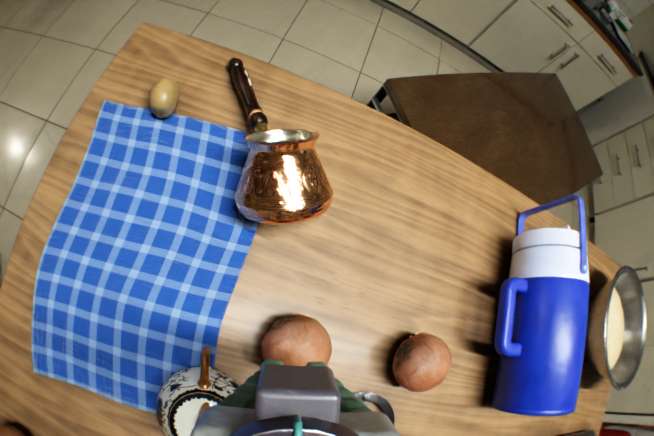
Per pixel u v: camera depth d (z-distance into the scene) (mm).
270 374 137
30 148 1035
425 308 475
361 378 424
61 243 341
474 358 483
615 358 554
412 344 404
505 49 1719
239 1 1495
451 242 513
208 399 305
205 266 397
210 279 395
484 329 500
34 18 1110
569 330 385
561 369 370
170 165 409
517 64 1781
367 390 423
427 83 1122
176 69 439
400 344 451
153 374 347
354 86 1568
